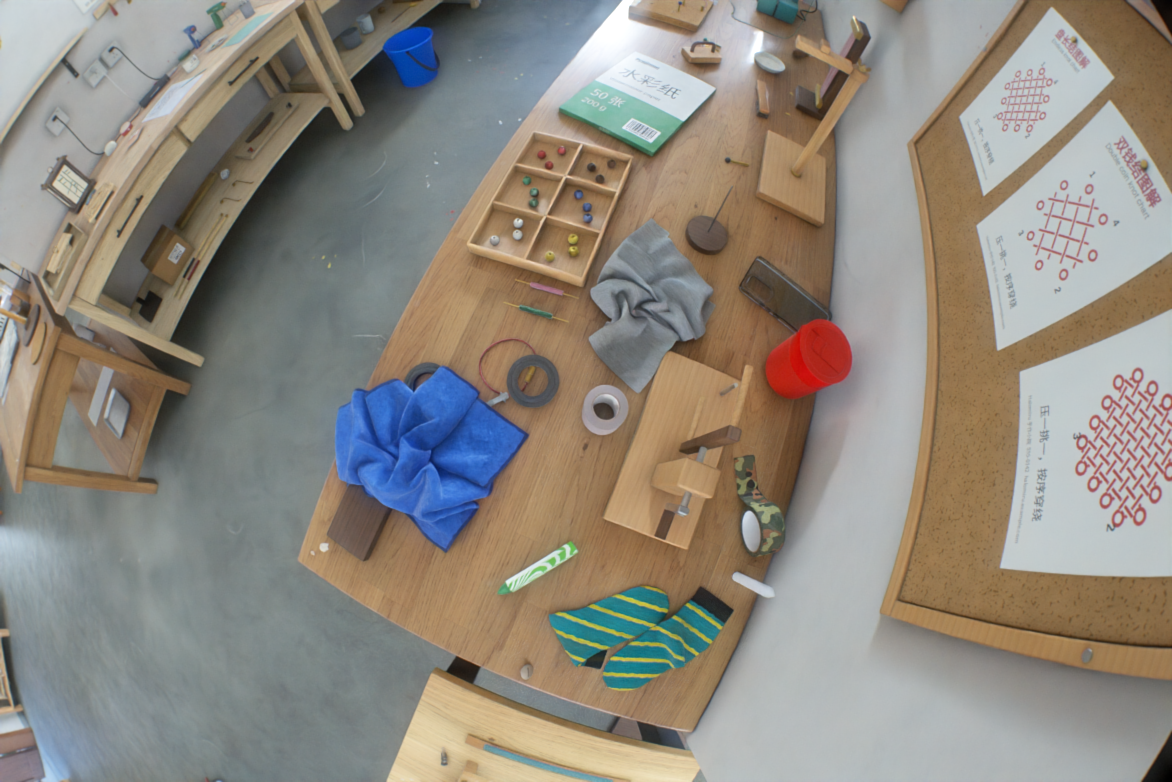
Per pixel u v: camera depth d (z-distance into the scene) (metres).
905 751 0.138
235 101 1.323
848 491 0.383
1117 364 0.078
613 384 0.545
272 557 1.175
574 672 0.450
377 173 1.580
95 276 0.715
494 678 1.089
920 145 0.346
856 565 0.316
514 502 0.508
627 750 0.462
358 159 1.611
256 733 0.964
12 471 0.463
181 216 1.295
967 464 0.211
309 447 1.279
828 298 0.579
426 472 0.477
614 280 0.539
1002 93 0.172
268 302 1.429
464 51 1.826
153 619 1.058
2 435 0.492
